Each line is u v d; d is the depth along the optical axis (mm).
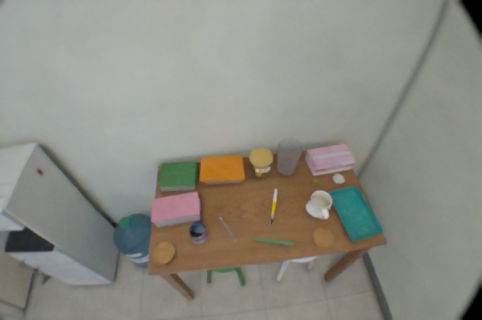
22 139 1066
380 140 1331
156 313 1472
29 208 932
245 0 738
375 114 1181
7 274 1356
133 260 1505
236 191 1161
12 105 918
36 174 1000
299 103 1085
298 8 769
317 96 1063
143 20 751
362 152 1414
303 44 871
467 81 743
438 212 952
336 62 939
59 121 1018
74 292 1554
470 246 779
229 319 1438
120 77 898
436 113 918
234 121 1129
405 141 1129
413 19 810
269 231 1028
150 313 1472
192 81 947
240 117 1114
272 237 1010
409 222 1143
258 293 1528
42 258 1149
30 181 958
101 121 1048
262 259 955
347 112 1154
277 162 1262
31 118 984
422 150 1022
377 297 1453
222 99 1027
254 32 822
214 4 739
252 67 926
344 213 1057
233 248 989
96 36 768
